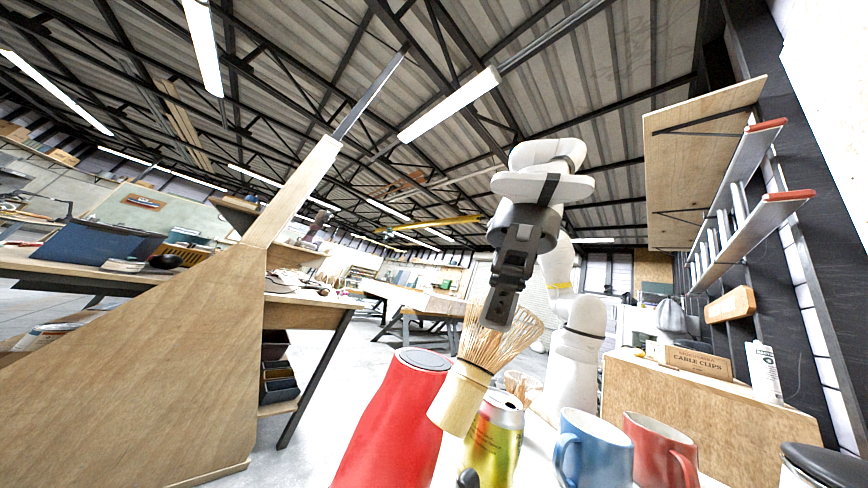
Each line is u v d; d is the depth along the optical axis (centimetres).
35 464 55.3
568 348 43.9
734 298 99.8
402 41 147.5
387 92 275.4
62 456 57.9
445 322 321.1
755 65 87.0
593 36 177.3
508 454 21.6
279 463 89.2
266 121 345.9
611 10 164.5
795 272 81.1
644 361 92.4
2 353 76.9
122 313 64.8
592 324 44.5
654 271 428.1
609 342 424.4
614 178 314.1
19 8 233.3
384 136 360.1
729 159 107.2
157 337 69.3
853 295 49.4
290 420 99.7
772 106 76.7
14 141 406.2
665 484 26.9
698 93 185.3
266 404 98.1
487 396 26.2
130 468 65.4
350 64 242.4
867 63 39.9
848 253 52.5
